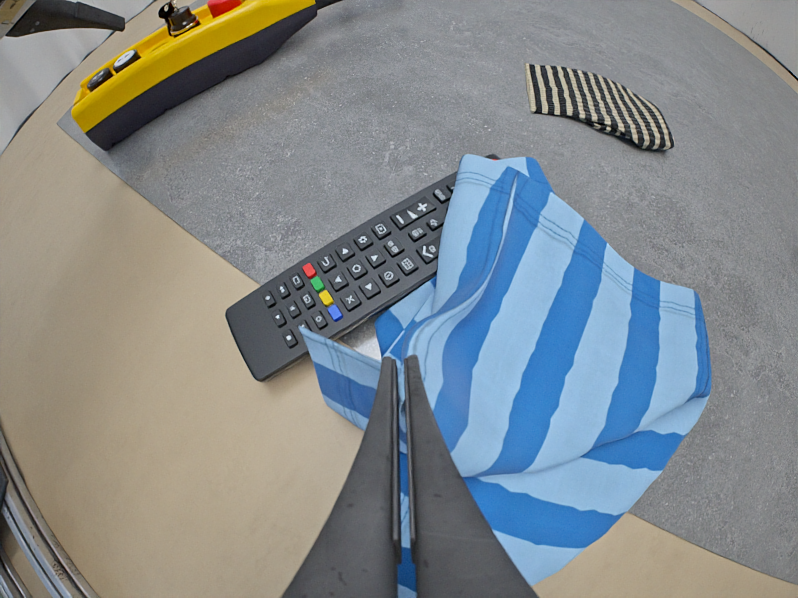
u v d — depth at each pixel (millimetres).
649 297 202
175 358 221
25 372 227
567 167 247
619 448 167
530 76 282
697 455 166
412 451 92
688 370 162
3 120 374
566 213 206
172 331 229
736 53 325
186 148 290
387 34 326
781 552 114
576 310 192
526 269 202
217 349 221
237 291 235
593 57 299
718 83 289
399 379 125
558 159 250
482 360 180
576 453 161
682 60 303
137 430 205
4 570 135
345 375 161
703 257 212
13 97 372
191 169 278
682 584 135
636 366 173
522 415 170
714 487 155
